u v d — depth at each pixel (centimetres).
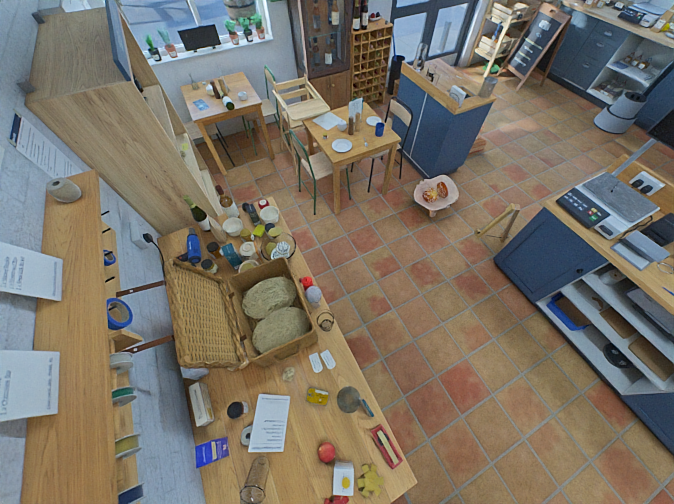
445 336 224.2
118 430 69.7
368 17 326.7
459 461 180.9
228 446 115.4
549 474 177.7
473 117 259.2
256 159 338.0
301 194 307.3
